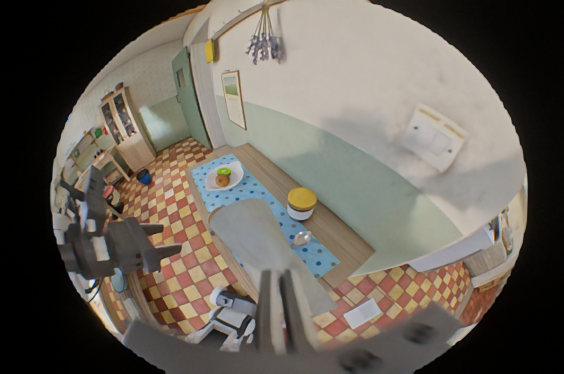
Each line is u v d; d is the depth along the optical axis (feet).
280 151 1.823
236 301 2.528
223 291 2.683
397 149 0.698
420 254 0.840
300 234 1.415
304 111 1.105
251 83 1.370
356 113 0.769
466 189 0.407
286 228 1.493
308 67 0.741
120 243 0.342
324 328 2.475
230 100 2.087
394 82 0.438
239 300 2.553
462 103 0.209
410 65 0.285
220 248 1.323
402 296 2.814
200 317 2.450
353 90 0.663
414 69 0.289
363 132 0.823
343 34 0.345
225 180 1.716
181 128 7.621
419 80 0.320
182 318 2.264
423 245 0.795
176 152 7.339
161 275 3.076
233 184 1.740
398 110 0.543
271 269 0.261
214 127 6.295
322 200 1.686
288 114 1.283
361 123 0.791
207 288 3.113
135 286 2.146
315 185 1.635
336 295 3.138
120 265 0.306
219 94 2.386
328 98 0.844
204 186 1.838
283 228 1.492
